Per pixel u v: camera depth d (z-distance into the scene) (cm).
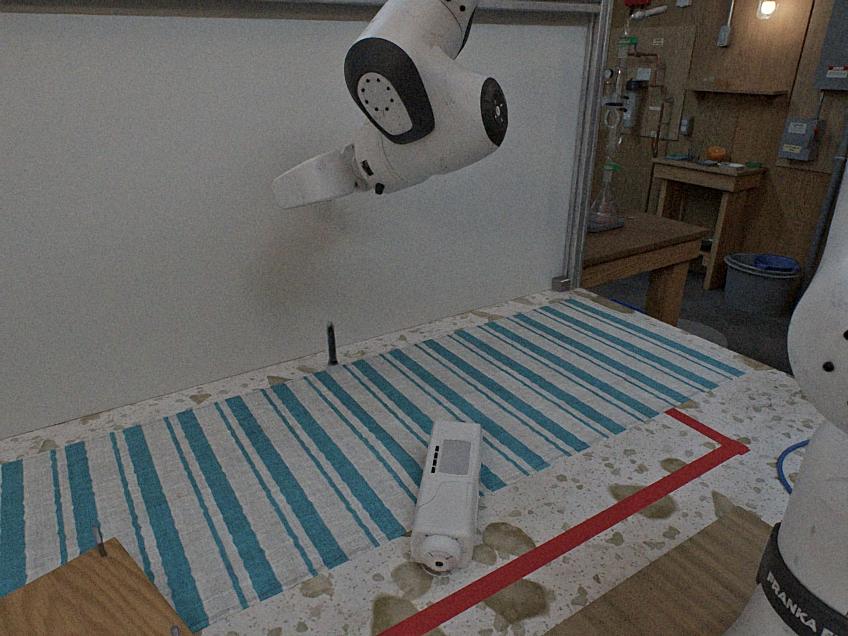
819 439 38.6
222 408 85.5
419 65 57.6
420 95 58.6
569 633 50.8
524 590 56.7
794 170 321.7
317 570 58.9
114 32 69.9
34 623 52.1
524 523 64.8
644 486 70.2
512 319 113.5
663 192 366.7
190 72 75.7
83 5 67.5
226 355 92.3
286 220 89.8
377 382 92.1
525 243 119.1
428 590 56.8
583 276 142.1
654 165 385.6
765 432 80.0
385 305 105.6
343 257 97.5
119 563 58.1
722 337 201.6
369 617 54.1
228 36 76.6
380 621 53.7
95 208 75.3
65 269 76.0
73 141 71.5
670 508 66.8
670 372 94.7
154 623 52.0
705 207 371.0
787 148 313.4
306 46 82.4
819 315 27.4
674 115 373.4
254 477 71.6
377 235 99.5
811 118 307.6
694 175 342.3
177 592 56.5
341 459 74.8
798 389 90.1
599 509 66.7
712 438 78.8
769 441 78.2
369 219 97.6
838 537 35.6
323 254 95.3
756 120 332.7
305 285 95.5
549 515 65.9
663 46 369.1
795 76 310.4
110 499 68.3
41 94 68.2
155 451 76.4
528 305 119.9
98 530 57.7
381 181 69.8
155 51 72.8
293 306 95.7
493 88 60.9
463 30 64.6
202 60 76.0
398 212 100.2
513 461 74.4
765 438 78.8
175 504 67.4
